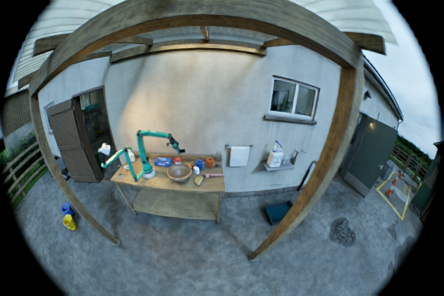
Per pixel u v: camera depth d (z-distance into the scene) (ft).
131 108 4.604
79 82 3.429
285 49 3.916
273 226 5.273
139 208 5.015
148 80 4.192
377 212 3.400
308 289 1.617
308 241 4.013
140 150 3.943
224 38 3.722
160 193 6.249
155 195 6.047
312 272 2.361
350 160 7.572
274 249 4.038
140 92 4.361
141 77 4.091
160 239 4.251
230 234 4.972
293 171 6.817
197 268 3.259
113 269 1.934
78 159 5.076
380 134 4.364
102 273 1.415
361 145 6.341
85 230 2.836
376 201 4.353
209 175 4.781
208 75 4.356
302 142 5.944
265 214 6.051
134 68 3.867
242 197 7.289
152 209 5.164
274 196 7.301
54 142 4.532
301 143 5.966
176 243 4.243
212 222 5.583
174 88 4.465
